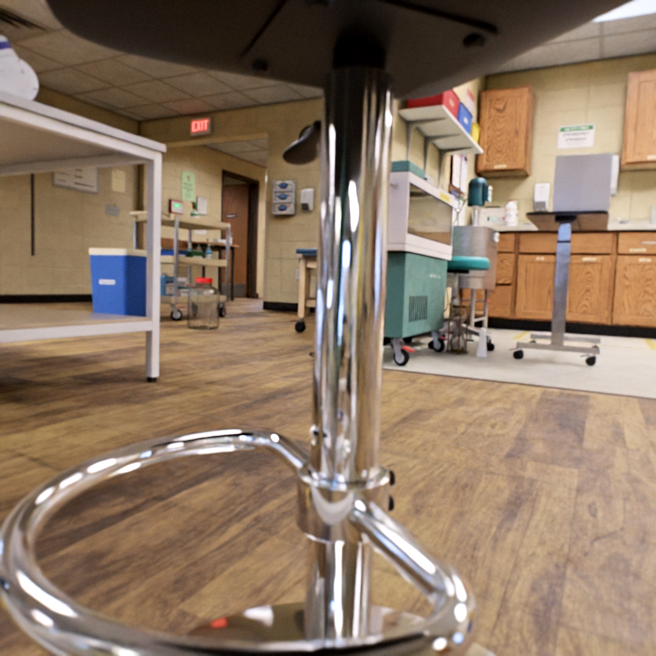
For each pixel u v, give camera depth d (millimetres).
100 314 1921
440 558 296
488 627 600
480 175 5323
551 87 5125
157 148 1826
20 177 6013
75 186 6629
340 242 365
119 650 219
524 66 5141
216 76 5683
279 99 6340
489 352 3133
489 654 537
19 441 1192
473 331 3256
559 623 612
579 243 4532
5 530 311
